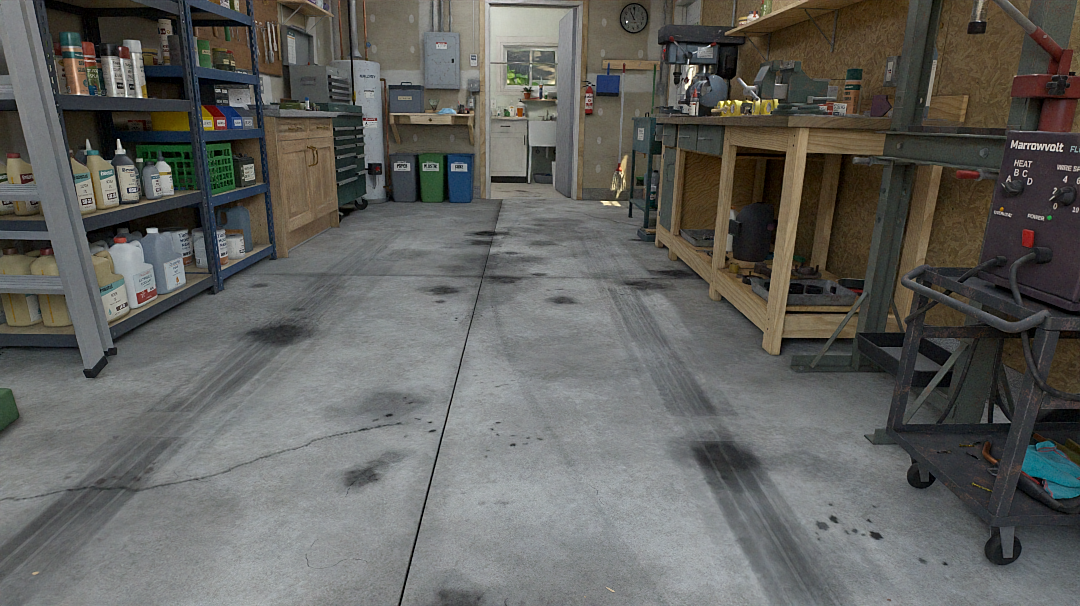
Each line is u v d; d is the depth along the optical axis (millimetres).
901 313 2347
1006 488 1113
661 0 6304
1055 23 1385
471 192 6558
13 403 1691
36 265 2154
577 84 6521
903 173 2043
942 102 2190
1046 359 1038
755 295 2555
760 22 3445
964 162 1641
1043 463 1294
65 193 1919
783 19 3322
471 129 6407
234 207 3453
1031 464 1303
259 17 4483
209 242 2966
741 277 2834
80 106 2059
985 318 1098
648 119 4754
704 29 4168
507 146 8426
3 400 1654
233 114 3345
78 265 1950
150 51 2829
